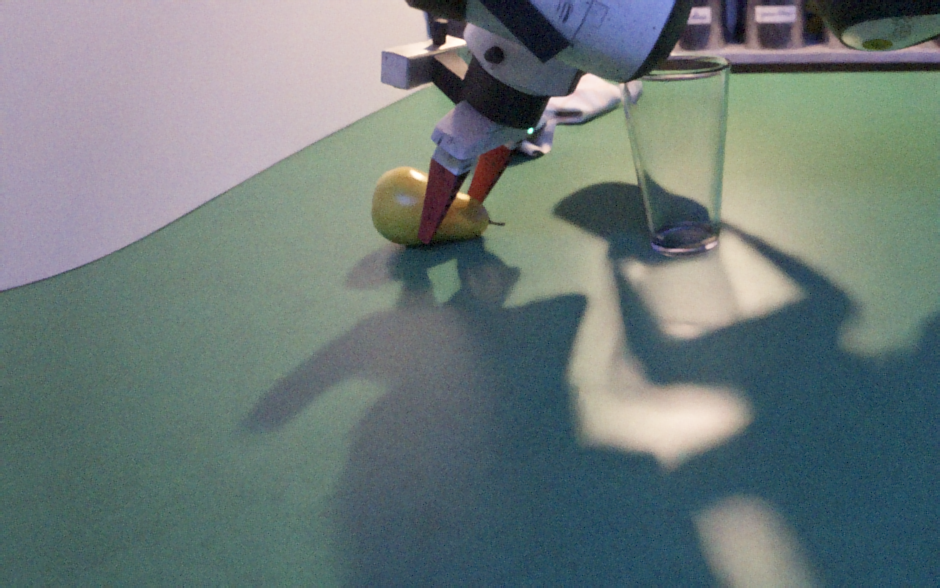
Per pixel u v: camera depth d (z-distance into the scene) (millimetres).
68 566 311
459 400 420
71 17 625
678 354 457
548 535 325
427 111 1088
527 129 554
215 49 761
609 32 407
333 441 389
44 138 599
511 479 358
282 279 575
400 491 353
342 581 303
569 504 342
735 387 423
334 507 343
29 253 587
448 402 418
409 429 397
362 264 595
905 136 885
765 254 590
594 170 802
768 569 304
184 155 728
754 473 357
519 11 383
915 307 502
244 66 809
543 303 524
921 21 512
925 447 371
